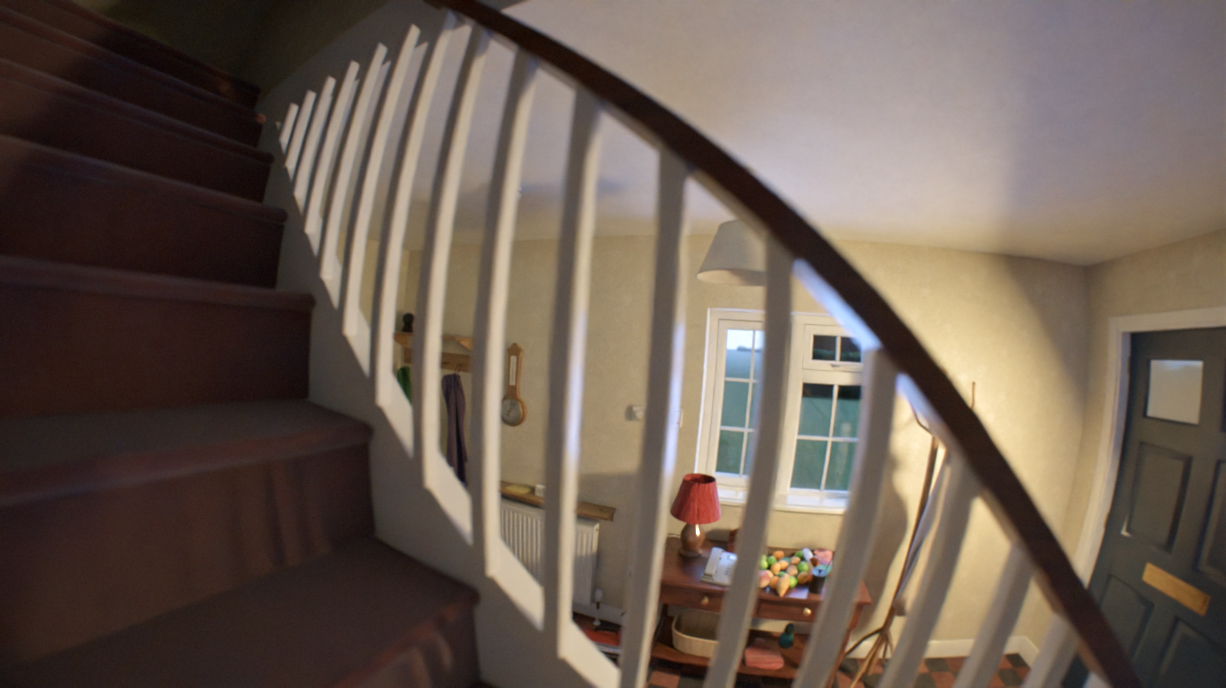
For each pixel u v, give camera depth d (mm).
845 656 1518
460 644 440
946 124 691
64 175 254
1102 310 1136
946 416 276
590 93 423
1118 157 491
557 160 1268
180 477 266
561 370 424
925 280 1646
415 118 542
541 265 2396
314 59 855
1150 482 766
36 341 187
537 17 589
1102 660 164
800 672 328
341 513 492
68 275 215
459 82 508
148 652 161
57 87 251
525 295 2427
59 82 251
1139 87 301
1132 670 144
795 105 803
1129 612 678
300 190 707
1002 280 1472
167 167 519
